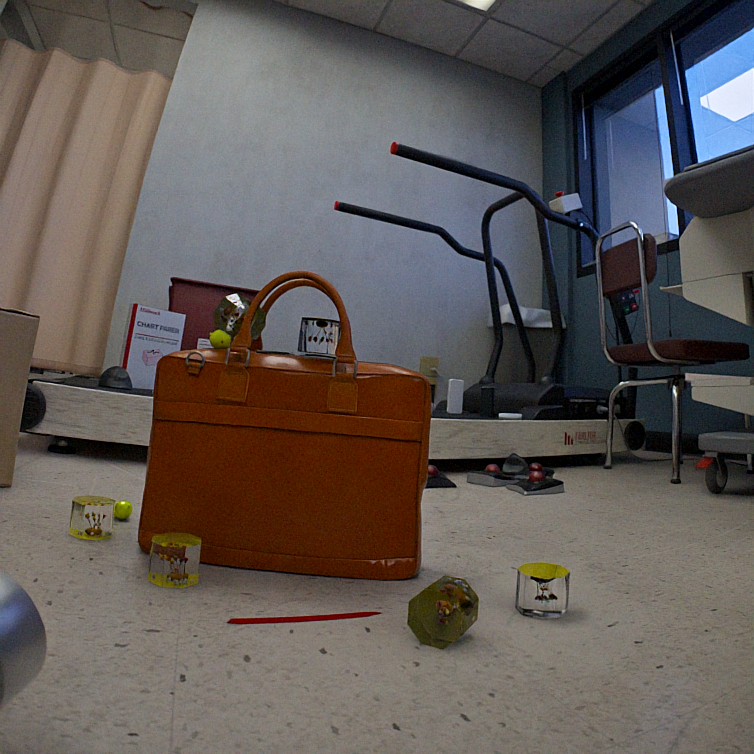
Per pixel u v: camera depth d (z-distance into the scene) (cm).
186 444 64.0
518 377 285.1
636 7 295.4
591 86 339.3
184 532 60.2
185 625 42.2
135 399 118.5
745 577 61.4
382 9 314.4
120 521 69.9
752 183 124.3
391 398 70.4
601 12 303.0
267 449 65.5
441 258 314.6
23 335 79.6
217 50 285.8
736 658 39.5
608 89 322.7
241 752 25.6
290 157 289.3
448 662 41.5
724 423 200.1
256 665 37.3
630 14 301.9
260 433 66.1
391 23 327.2
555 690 36.6
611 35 323.5
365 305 286.0
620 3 293.7
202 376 67.7
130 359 153.4
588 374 287.6
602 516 103.2
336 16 322.2
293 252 276.1
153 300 238.0
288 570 60.7
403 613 52.2
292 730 29.0
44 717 23.6
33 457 98.5
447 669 40.1
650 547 79.3
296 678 36.2
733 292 139.5
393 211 308.9
